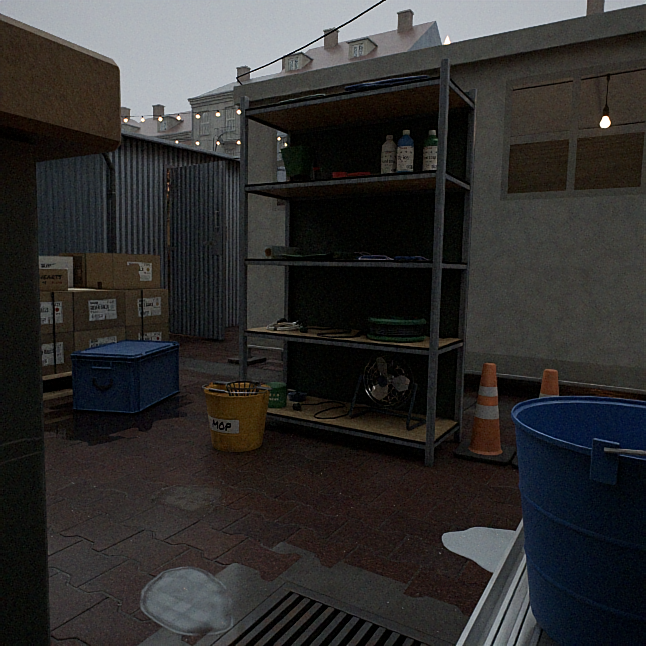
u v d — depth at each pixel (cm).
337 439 259.3
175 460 226.4
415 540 163.6
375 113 259.4
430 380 222.0
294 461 228.3
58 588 135.3
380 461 230.5
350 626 123.3
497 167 345.9
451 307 258.2
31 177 16.6
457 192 252.7
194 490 196.7
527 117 607.6
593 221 320.3
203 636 118.8
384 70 374.8
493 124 345.1
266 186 257.7
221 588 136.8
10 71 14.9
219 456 232.2
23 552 17.2
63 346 331.3
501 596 75.8
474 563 151.0
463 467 225.5
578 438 75.6
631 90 535.0
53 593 133.2
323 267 293.1
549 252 333.1
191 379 390.3
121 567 145.4
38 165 606.1
